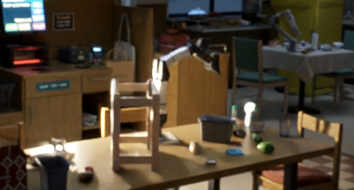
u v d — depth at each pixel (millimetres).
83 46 6804
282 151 4356
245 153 4291
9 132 4543
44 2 6490
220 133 4483
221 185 6194
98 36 6883
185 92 6389
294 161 4301
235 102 9570
